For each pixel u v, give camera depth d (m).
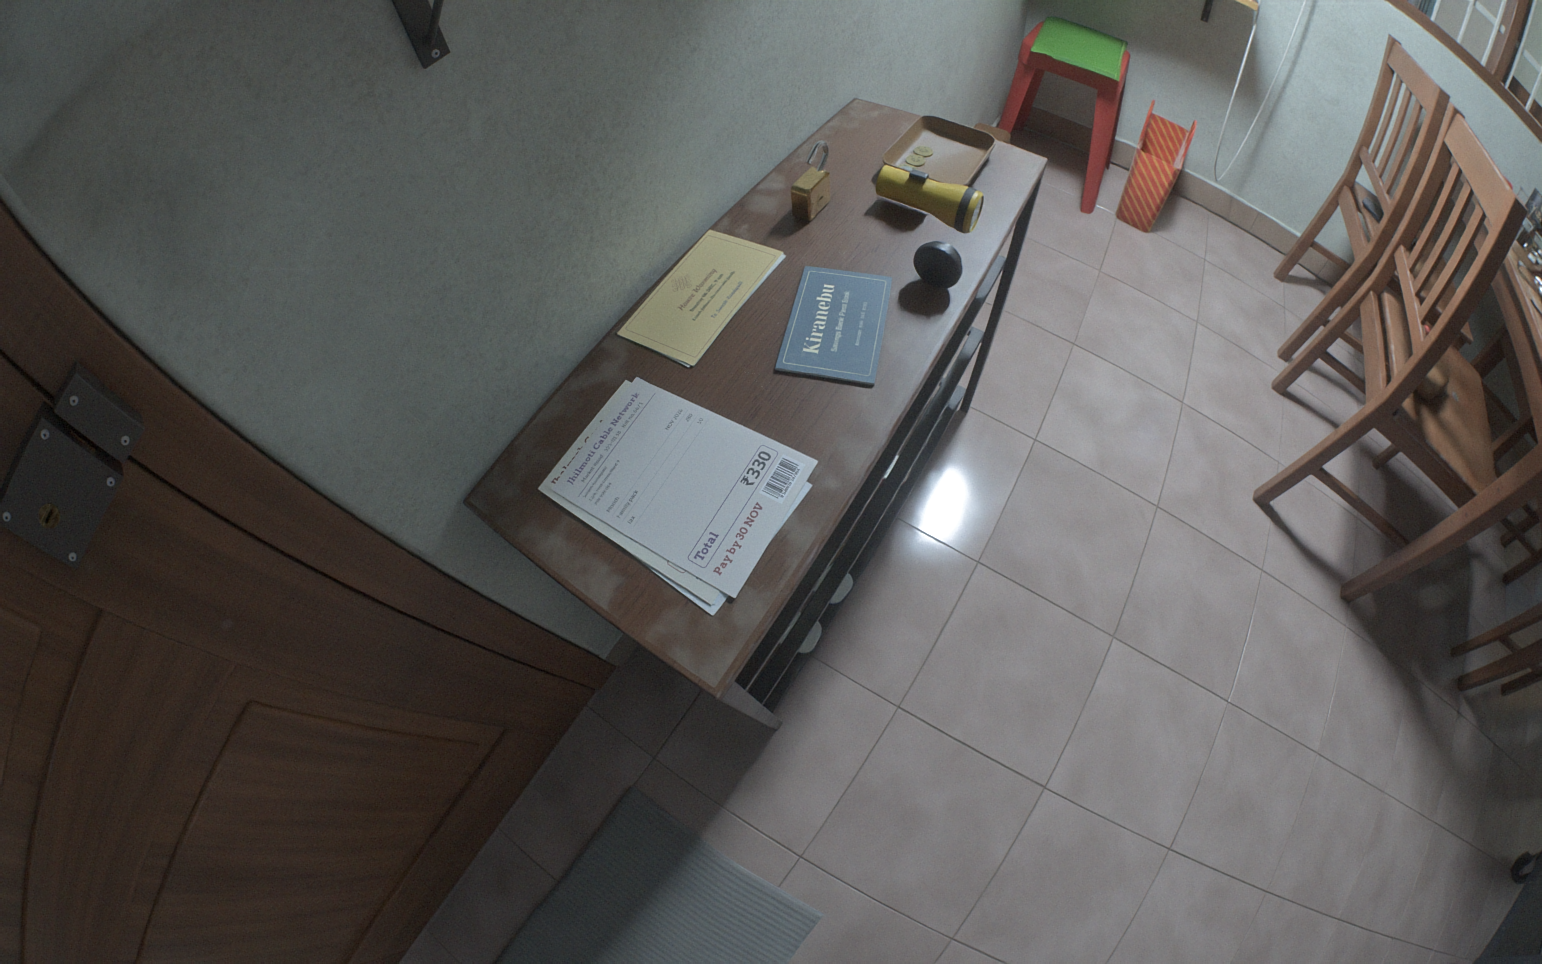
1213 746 0.806
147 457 0.229
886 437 0.485
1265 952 0.563
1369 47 0.632
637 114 0.464
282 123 0.223
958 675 0.955
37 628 0.165
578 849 0.877
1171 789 0.788
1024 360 1.239
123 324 0.188
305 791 0.450
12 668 0.141
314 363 0.323
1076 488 1.085
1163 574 0.977
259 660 0.361
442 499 0.492
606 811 0.907
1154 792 0.793
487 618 0.629
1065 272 1.354
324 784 0.475
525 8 0.313
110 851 0.211
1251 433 1.082
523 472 0.509
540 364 0.528
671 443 0.501
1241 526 0.989
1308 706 0.784
